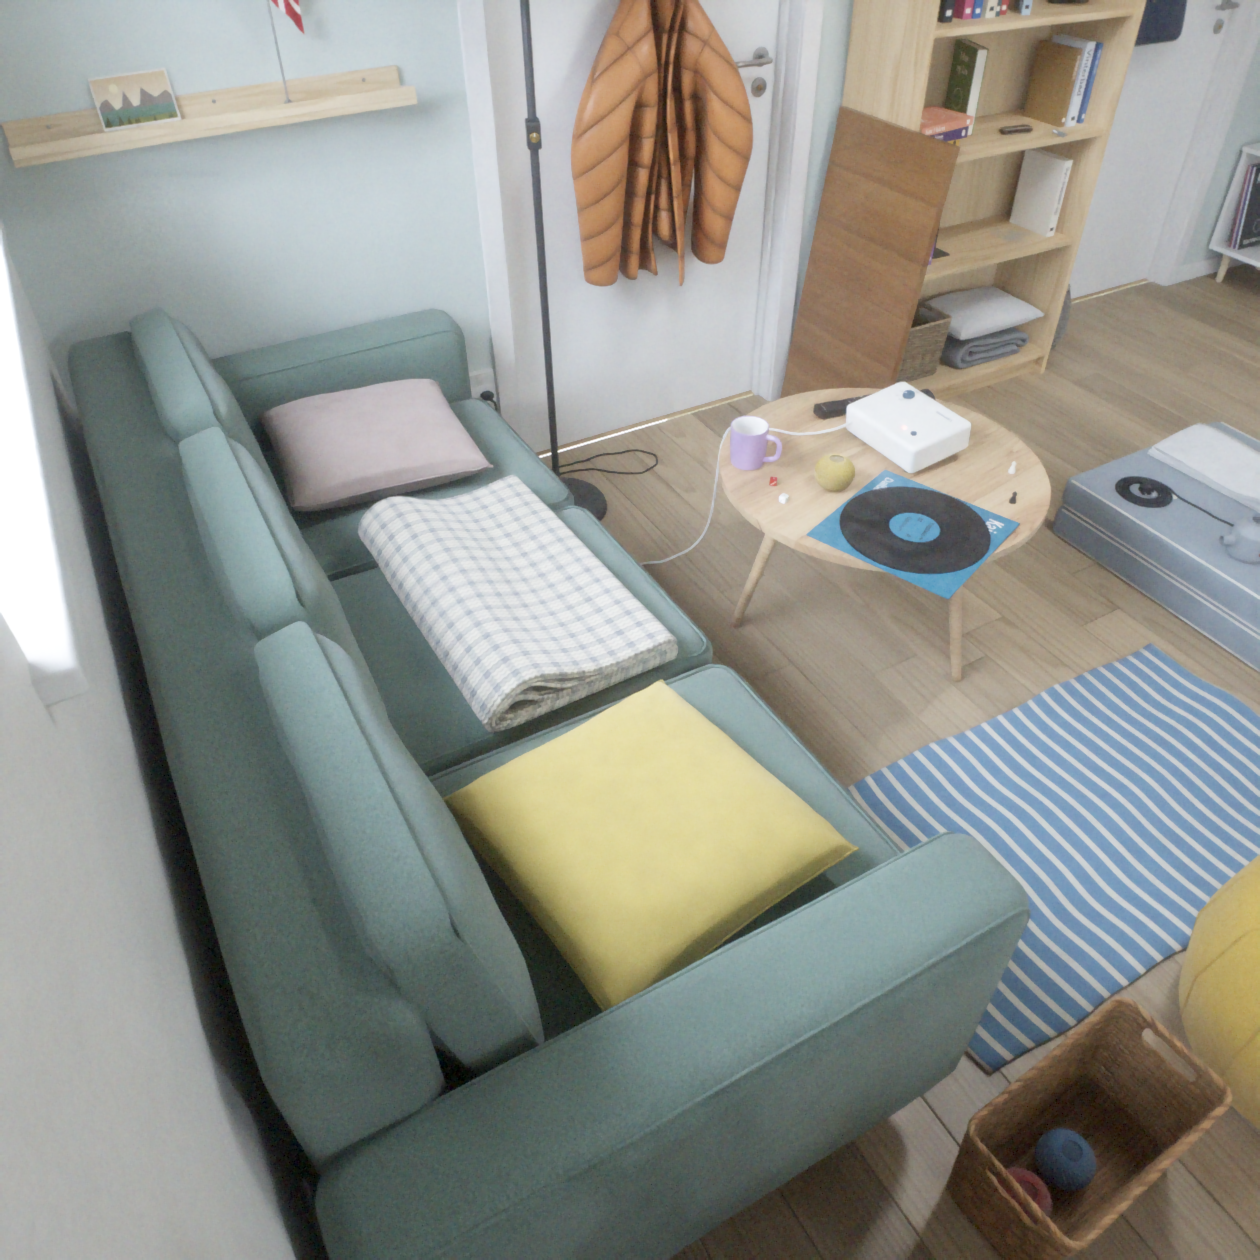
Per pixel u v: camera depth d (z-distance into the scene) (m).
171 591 1.332
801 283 3.044
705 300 2.999
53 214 1.966
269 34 1.970
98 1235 0.437
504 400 2.749
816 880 1.369
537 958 1.275
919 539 1.949
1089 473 2.596
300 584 1.300
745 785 1.348
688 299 2.966
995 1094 1.559
